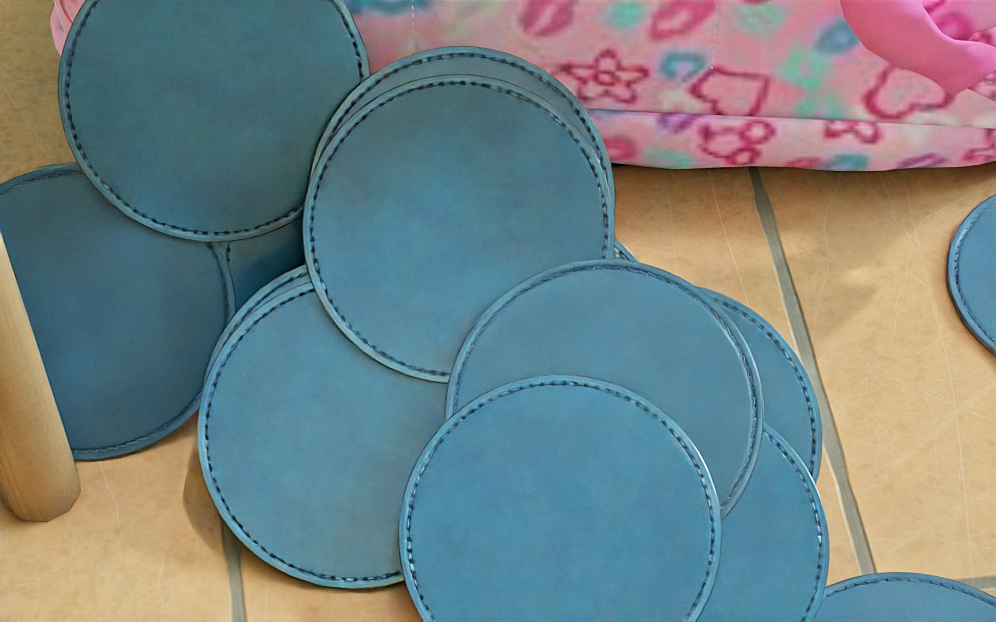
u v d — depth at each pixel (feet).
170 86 2.641
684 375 2.588
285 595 2.617
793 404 2.623
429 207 2.639
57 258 2.674
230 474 2.621
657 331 2.602
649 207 2.983
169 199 2.669
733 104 2.914
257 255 2.705
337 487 2.621
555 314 2.614
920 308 2.877
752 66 2.856
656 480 2.554
